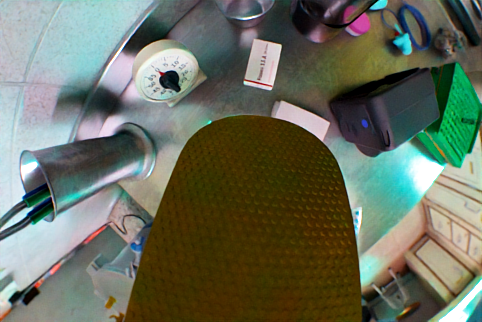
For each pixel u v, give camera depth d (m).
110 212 0.798
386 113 0.118
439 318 0.408
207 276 0.055
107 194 0.573
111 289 0.304
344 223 0.067
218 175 0.084
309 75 0.206
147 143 0.247
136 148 0.235
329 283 0.051
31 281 0.305
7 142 0.103
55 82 0.128
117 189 0.643
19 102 0.097
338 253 0.058
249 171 0.085
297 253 0.060
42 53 0.090
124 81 0.222
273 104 0.223
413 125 0.116
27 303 0.261
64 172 0.115
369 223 0.251
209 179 0.081
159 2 0.147
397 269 1.264
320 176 0.084
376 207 0.242
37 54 0.085
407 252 1.162
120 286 0.302
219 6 0.170
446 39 0.114
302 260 0.057
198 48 0.212
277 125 0.109
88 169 0.144
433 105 0.106
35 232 0.243
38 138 0.151
